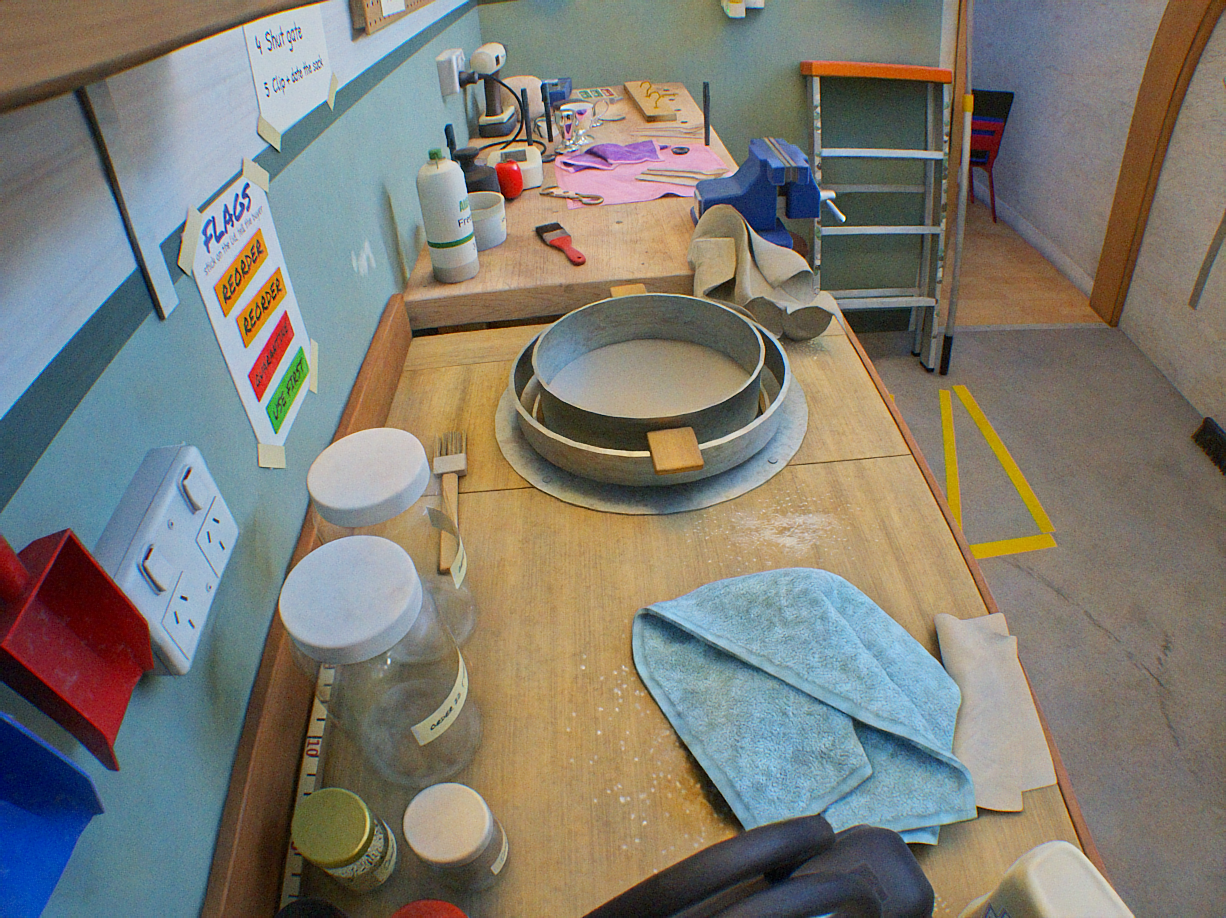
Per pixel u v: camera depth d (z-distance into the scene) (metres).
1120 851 1.075
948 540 0.630
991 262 2.924
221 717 0.430
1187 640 1.402
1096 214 2.508
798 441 0.747
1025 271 2.858
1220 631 1.404
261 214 0.549
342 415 0.735
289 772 0.478
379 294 0.886
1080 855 0.273
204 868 0.365
